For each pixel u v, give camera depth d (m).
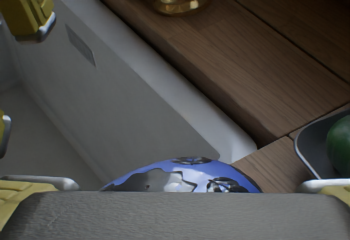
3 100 1.249
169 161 0.557
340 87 0.758
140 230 0.083
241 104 0.763
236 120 0.782
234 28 0.844
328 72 0.775
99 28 0.918
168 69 0.849
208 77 0.799
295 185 0.684
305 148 0.687
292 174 0.693
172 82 0.834
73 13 0.951
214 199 0.093
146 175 0.542
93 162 1.120
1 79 1.265
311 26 0.827
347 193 0.203
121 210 0.089
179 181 0.534
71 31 0.980
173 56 0.848
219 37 0.838
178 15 0.871
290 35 0.822
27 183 0.208
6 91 1.263
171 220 0.086
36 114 1.215
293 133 0.726
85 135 1.106
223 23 0.853
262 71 0.791
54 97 1.164
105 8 0.943
